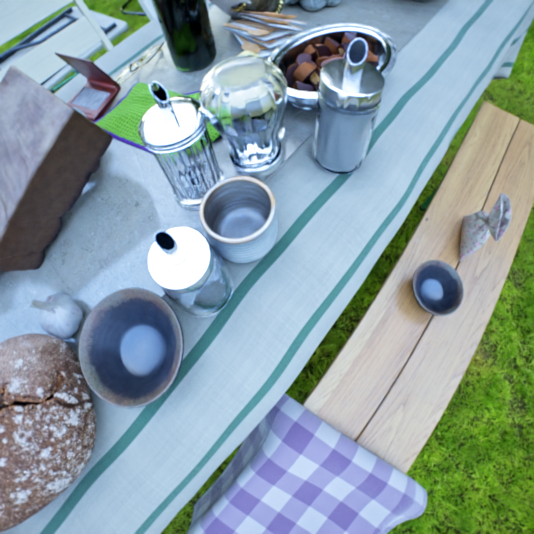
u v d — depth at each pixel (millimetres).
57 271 374
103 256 375
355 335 619
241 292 348
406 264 661
